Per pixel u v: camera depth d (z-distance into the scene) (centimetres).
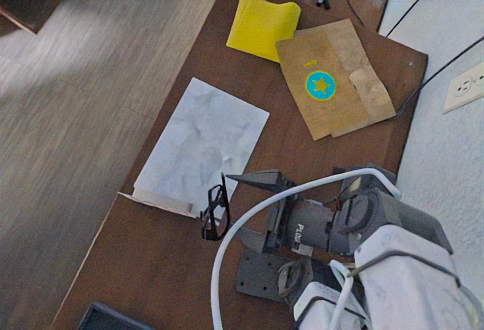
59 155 131.1
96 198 128.9
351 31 58.9
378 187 33.7
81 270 45.1
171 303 45.4
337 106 55.1
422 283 19.9
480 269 30.9
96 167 131.7
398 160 54.3
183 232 47.8
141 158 49.6
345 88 56.0
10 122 131.9
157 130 50.8
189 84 53.2
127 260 46.0
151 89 141.9
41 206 125.9
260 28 55.7
